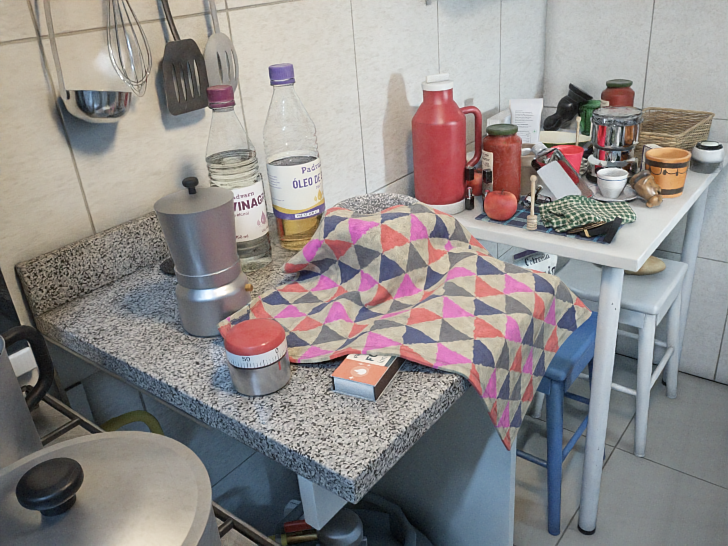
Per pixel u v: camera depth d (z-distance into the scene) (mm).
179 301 753
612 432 1828
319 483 567
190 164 1005
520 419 792
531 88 1901
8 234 810
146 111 925
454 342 686
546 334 808
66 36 814
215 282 734
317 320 757
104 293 886
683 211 1341
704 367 1998
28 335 620
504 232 1287
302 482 585
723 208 1783
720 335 1928
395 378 656
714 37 1636
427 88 1303
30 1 772
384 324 704
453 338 691
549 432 1436
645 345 1619
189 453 460
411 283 794
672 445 1764
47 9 756
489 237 1310
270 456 603
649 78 1769
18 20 766
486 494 1040
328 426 597
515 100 1510
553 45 1895
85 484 415
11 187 801
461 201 1393
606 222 1201
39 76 799
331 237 795
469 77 1610
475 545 1110
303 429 596
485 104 1705
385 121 1376
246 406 634
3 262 813
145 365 715
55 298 854
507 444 771
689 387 1979
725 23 1610
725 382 1975
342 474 541
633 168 1460
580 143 1715
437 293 744
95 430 654
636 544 1489
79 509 396
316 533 984
